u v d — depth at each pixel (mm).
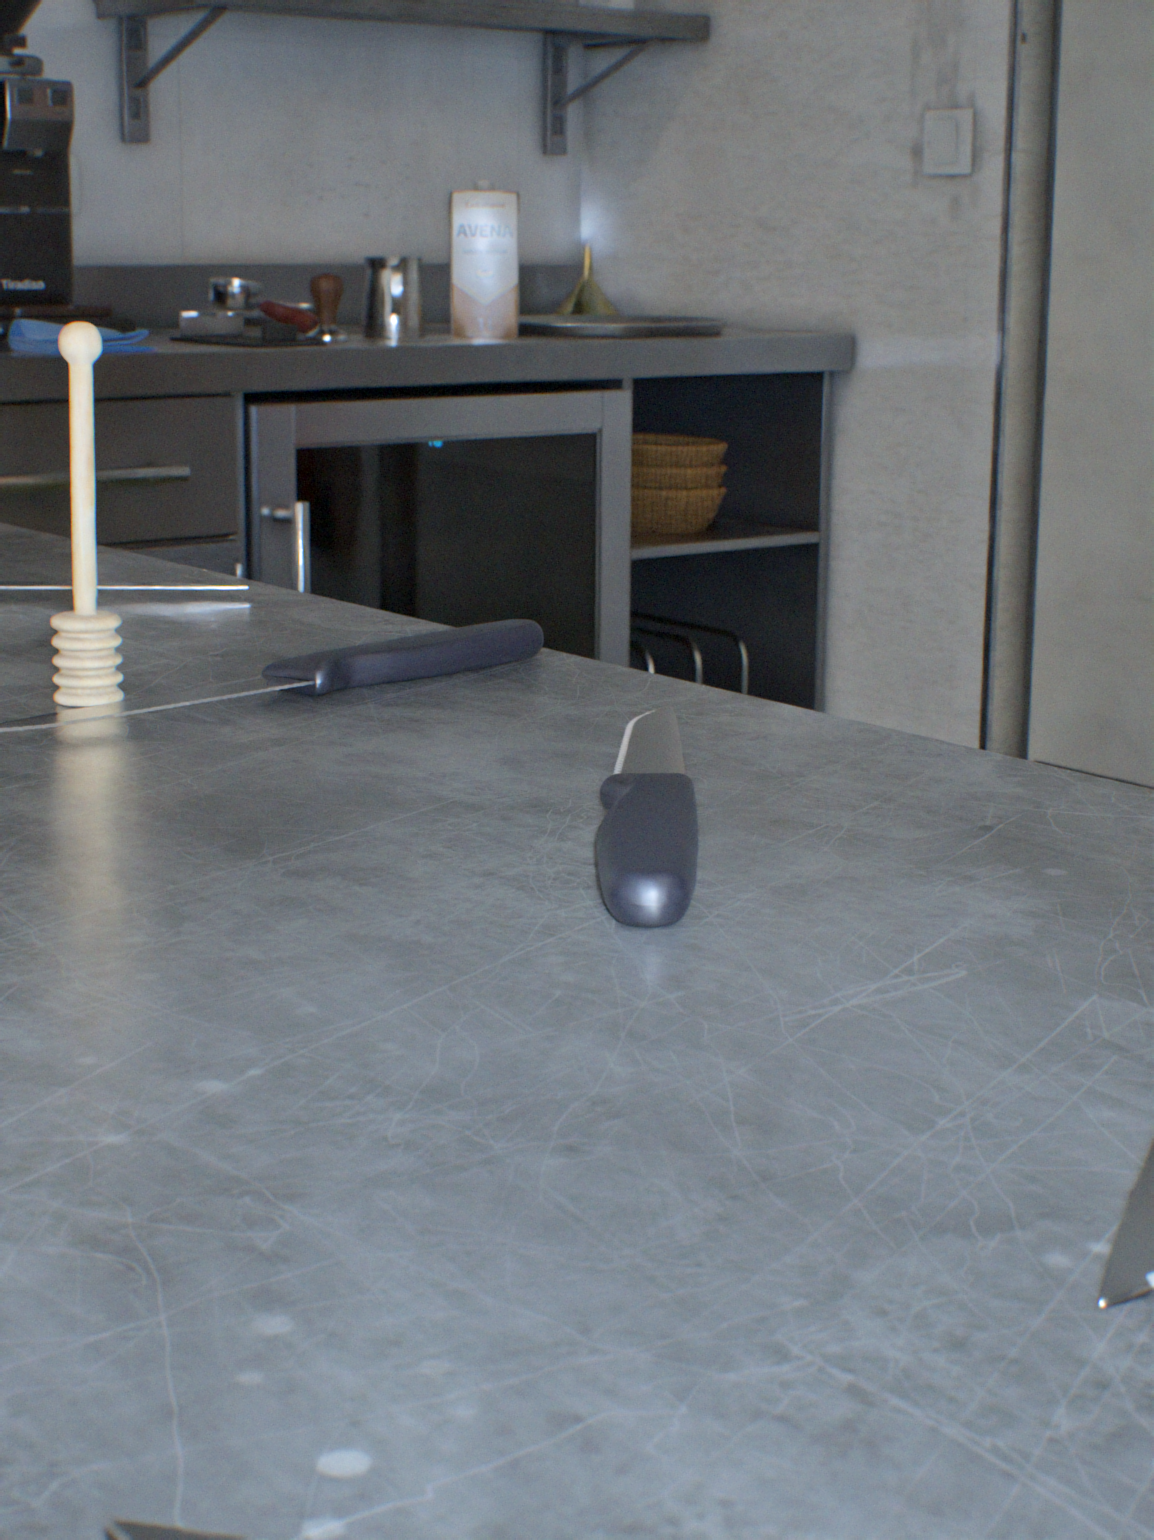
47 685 736
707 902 503
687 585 3770
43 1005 432
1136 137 3064
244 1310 310
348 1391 289
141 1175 355
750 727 682
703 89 3627
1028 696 3333
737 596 3679
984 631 3307
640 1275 322
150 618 865
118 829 560
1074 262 3171
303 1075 397
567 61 3807
